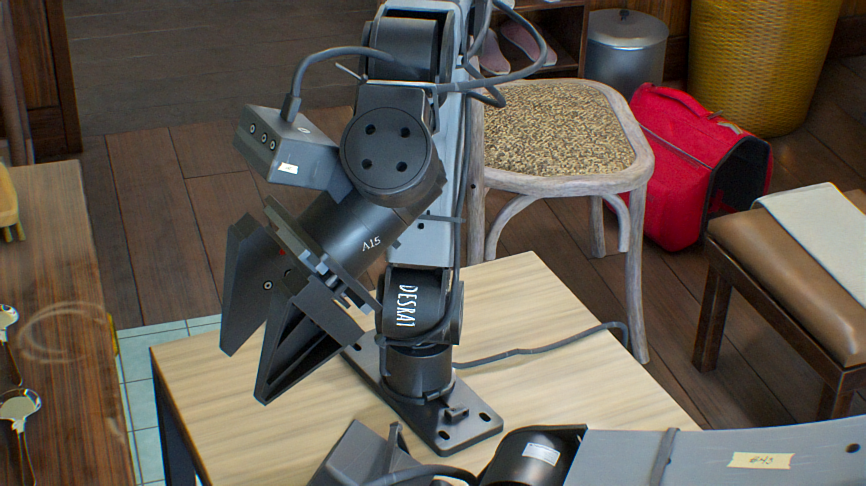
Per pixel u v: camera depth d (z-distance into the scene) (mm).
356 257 884
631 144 2513
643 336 2644
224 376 1247
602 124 2542
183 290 2847
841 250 2344
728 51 3388
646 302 2857
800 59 3372
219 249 2988
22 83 3206
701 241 3002
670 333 2763
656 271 2961
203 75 3757
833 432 587
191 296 2829
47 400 1231
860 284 2255
